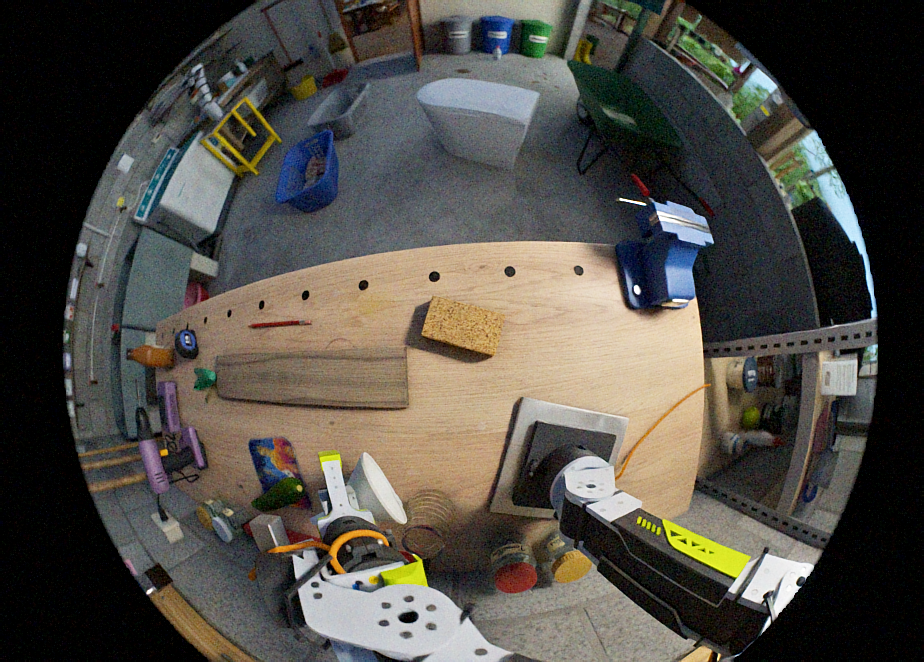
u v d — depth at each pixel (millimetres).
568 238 1306
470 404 381
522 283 392
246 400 378
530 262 395
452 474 374
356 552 123
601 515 179
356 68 1457
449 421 379
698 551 84
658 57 464
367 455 321
